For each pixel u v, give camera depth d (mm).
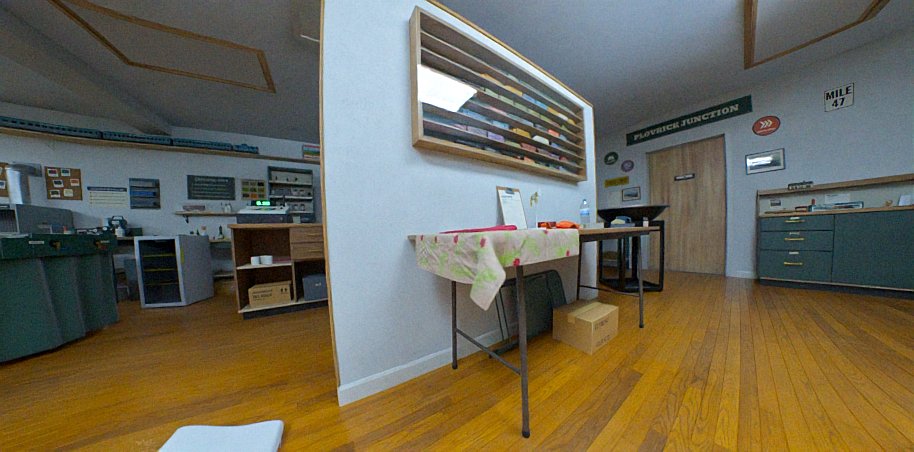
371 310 953
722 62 1991
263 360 1198
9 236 1034
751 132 2341
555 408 825
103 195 2410
